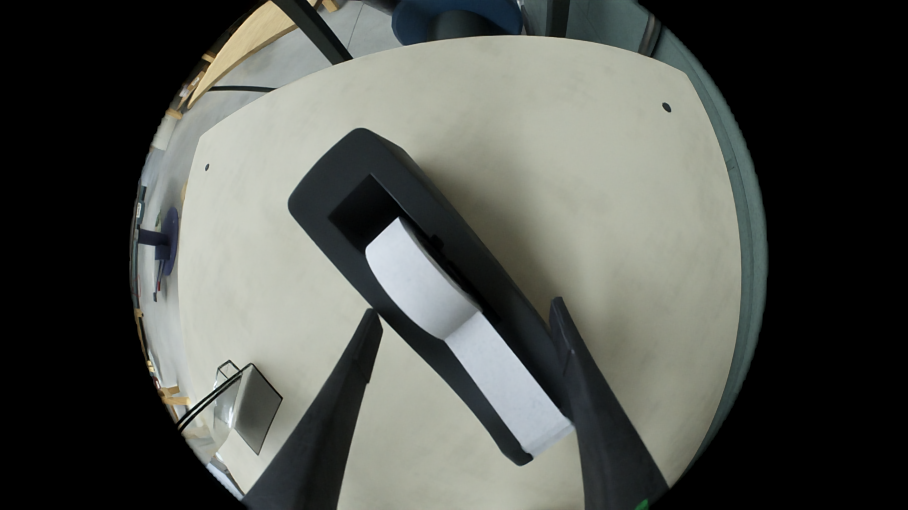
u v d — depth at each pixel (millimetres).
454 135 172
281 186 194
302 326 182
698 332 134
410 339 129
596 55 158
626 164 152
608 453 52
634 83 152
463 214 168
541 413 93
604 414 64
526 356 119
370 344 112
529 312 124
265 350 187
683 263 141
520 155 164
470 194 168
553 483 144
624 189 152
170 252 1313
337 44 378
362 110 185
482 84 171
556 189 159
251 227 197
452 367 128
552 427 89
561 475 144
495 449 154
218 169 215
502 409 100
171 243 1315
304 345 181
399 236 110
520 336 123
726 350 125
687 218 142
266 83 1251
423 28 551
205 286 207
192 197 224
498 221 164
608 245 152
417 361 166
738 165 119
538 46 167
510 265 161
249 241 196
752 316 107
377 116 183
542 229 159
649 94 149
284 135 198
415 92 179
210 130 229
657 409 136
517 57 169
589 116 158
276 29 315
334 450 71
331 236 121
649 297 145
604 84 157
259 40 323
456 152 171
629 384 143
